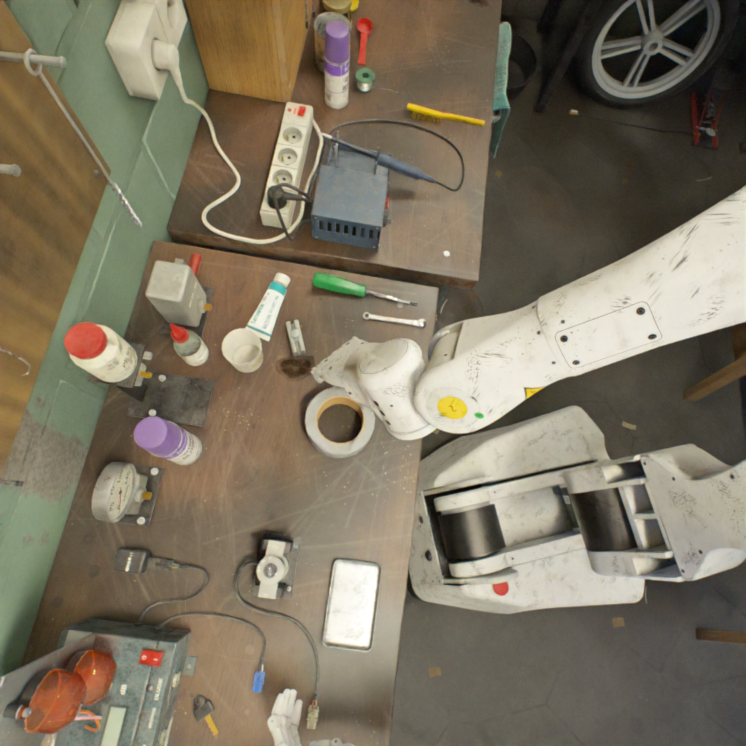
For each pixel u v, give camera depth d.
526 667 1.543
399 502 0.793
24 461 0.628
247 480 0.780
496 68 1.206
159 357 0.823
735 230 0.340
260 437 0.801
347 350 0.661
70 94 0.604
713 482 0.672
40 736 0.536
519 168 2.105
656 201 2.125
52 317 0.609
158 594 0.721
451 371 0.453
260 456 0.793
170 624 0.711
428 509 1.408
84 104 0.634
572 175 2.121
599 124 2.220
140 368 0.666
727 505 0.656
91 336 0.549
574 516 1.292
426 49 1.119
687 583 1.667
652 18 1.912
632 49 2.021
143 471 0.764
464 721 1.484
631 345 0.393
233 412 0.809
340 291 0.874
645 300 0.371
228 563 0.742
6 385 0.547
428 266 0.957
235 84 1.008
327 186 0.888
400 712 1.474
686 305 0.358
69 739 0.600
